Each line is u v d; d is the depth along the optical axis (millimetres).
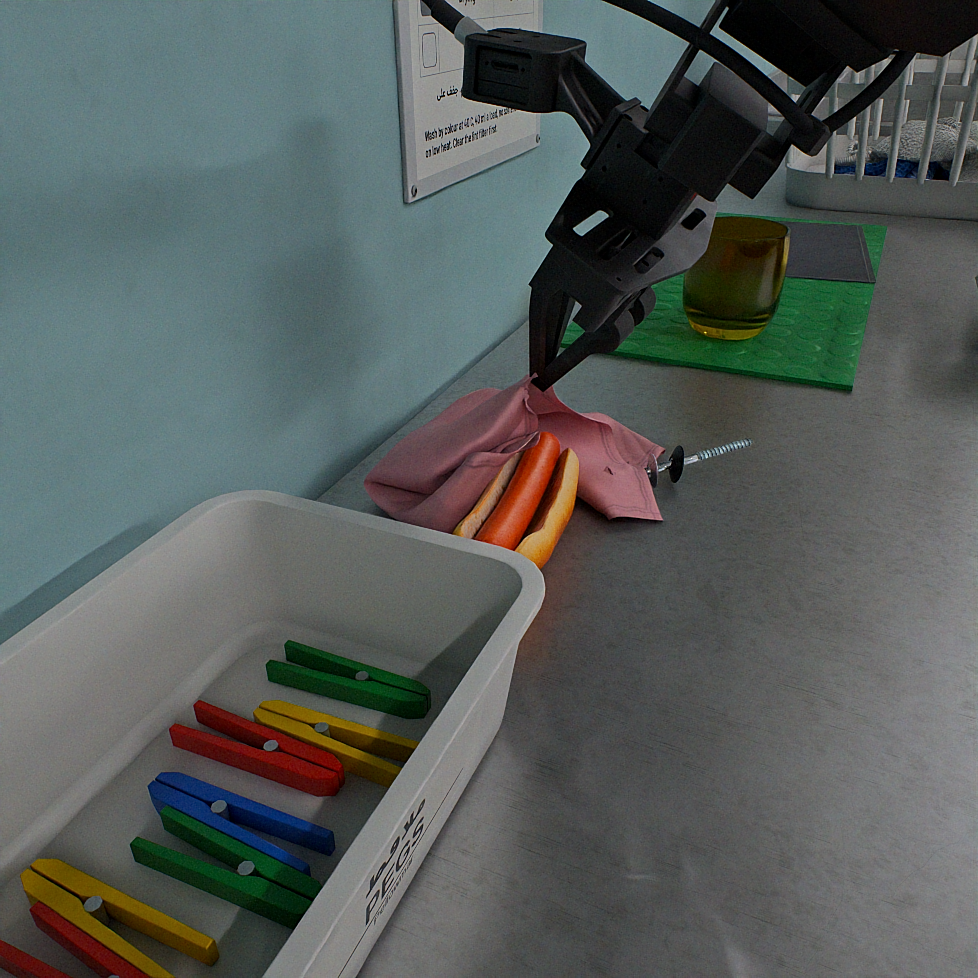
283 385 480
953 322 753
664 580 438
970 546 461
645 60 984
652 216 395
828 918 282
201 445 428
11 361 322
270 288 452
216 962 267
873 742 345
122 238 358
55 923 268
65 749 314
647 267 413
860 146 1050
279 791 322
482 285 699
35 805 305
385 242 548
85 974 265
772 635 401
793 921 281
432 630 363
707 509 496
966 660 386
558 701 366
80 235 339
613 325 417
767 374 653
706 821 314
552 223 364
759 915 283
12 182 309
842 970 267
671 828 311
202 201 395
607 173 395
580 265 357
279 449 489
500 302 740
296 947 202
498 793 325
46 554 355
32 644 297
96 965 260
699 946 274
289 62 430
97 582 325
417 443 501
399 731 347
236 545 382
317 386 511
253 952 270
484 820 315
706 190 361
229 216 413
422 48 533
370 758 322
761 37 337
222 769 332
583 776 332
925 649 392
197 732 335
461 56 580
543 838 308
